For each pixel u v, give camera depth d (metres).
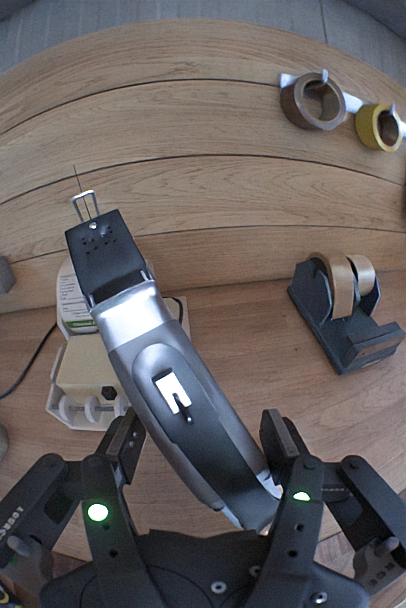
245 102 0.252
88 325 0.275
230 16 0.140
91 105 0.215
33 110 0.183
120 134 0.262
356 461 0.053
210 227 0.398
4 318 0.418
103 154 0.277
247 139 0.297
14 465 0.166
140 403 0.081
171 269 0.445
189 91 0.232
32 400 0.261
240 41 0.170
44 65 0.130
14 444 0.193
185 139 0.287
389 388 0.261
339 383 0.287
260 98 0.248
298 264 0.406
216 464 0.069
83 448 0.217
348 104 0.240
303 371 0.312
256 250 0.445
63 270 0.257
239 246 0.433
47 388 0.284
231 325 0.397
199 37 0.162
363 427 0.223
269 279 0.500
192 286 0.481
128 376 0.084
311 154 0.319
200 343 0.367
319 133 0.290
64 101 0.195
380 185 0.361
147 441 0.236
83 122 0.231
